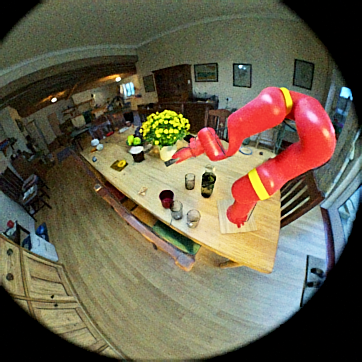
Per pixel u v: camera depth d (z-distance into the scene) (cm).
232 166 83.9
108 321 41.8
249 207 40.1
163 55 253.2
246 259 34.0
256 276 58.7
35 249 65.6
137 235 121.6
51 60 134.0
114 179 93.9
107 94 895.6
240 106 222.8
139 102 712.7
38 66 118.3
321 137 9.0
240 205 42.8
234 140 30.6
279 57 103.4
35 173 203.4
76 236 120.8
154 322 44.4
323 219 58.3
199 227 53.1
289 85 121.3
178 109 143.4
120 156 123.2
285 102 17.3
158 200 71.4
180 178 83.8
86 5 54.1
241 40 129.7
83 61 190.8
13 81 88.2
